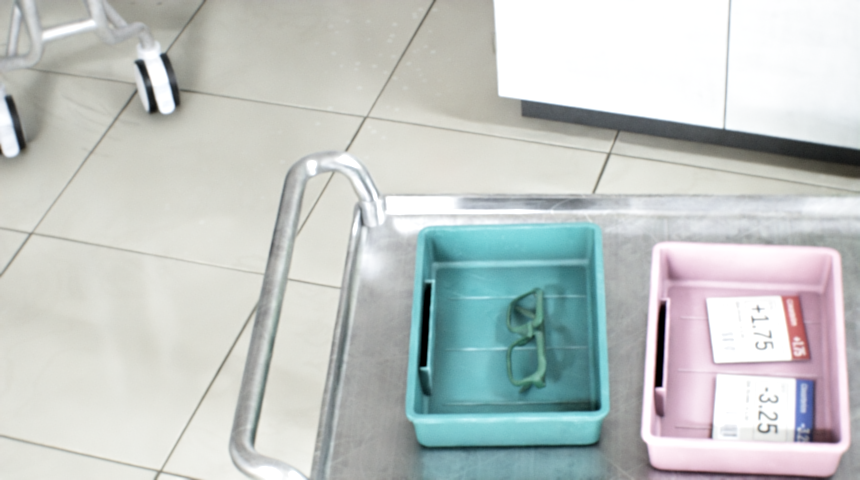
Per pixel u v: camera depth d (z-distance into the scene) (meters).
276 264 1.665
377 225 1.835
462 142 3.327
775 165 3.220
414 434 1.616
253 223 3.192
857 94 3.019
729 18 3.022
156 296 3.064
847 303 1.706
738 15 2.996
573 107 3.321
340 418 1.637
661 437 1.533
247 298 3.045
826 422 1.589
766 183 3.184
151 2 3.755
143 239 3.178
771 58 3.029
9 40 3.282
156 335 2.991
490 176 3.247
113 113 3.468
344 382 1.671
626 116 3.296
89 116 3.466
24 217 3.247
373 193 1.814
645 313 1.714
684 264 1.726
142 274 3.109
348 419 1.635
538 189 3.212
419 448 1.603
